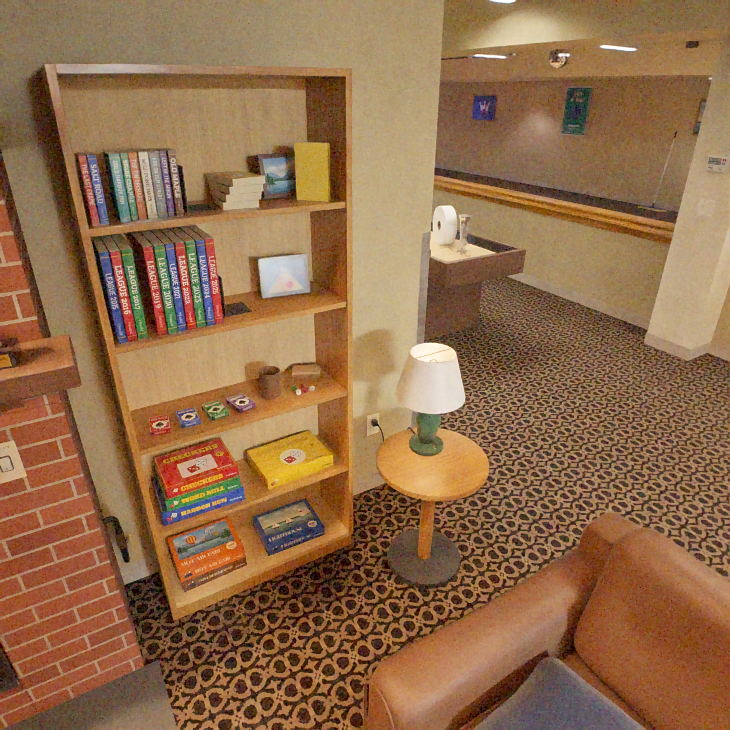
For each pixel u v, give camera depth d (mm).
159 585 2167
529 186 12006
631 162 10056
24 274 1186
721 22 2990
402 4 1805
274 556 2185
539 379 3777
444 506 2604
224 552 2061
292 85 1704
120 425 1889
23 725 1650
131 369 1805
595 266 4918
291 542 2217
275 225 1868
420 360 1879
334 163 1679
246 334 1980
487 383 3722
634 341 4375
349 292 1811
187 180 1656
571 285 5206
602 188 10724
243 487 1948
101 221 1376
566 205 5026
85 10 1370
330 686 1795
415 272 2310
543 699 1239
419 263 2301
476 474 1965
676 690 1152
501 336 4451
